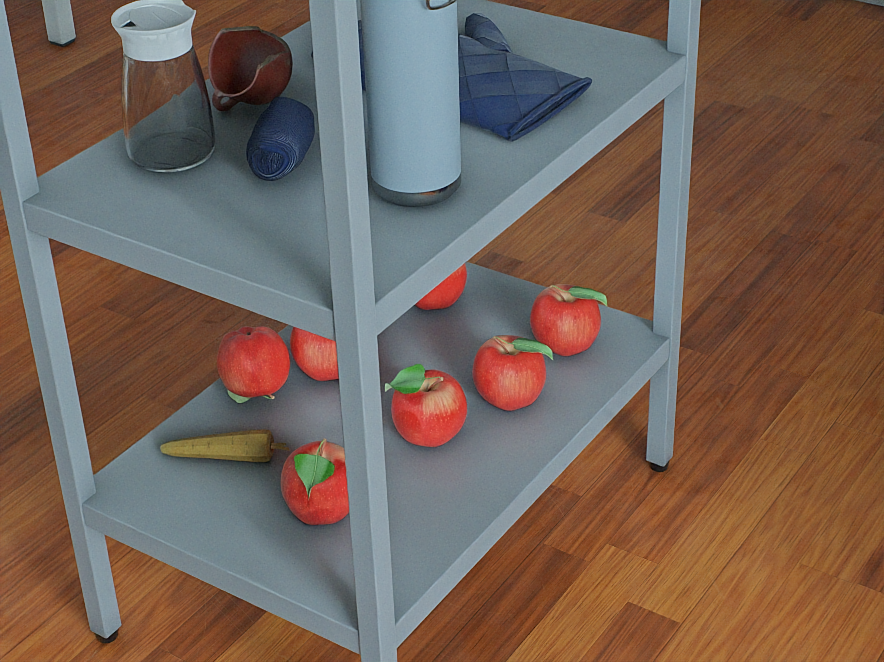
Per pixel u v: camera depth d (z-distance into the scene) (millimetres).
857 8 3140
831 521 1914
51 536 1935
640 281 2358
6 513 1972
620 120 1600
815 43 3014
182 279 1398
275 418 1779
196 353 2242
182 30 1449
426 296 1912
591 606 1809
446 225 1416
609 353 1861
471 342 1888
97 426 2111
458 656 1752
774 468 1998
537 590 1833
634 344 1875
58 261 2455
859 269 2367
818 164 2631
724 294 2323
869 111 2780
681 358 2196
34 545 1922
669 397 1933
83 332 2293
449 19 1354
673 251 1820
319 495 1588
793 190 2564
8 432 2106
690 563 1862
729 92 2857
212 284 1378
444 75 1375
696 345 2221
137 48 1450
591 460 2022
